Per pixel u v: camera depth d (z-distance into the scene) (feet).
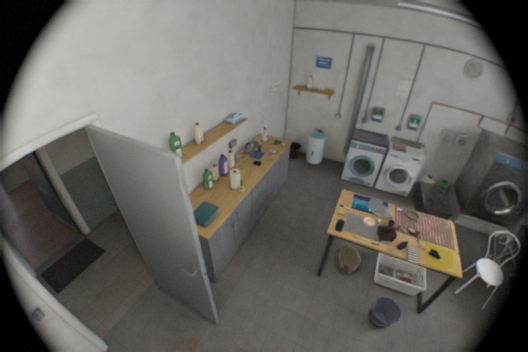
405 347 7.296
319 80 14.435
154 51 5.842
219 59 8.357
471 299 8.513
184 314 8.206
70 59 4.083
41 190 9.933
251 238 11.122
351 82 13.664
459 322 7.801
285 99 15.711
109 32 4.608
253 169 10.524
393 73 12.373
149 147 4.079
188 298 7.821
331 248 10.763
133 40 5.200
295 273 9.704
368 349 7.327
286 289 9.130
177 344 7.366
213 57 8.029
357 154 13.774
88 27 4.156
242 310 8.424
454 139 12.637
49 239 10.471
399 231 7.950
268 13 10.379
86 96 4.653
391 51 11.823
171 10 5.837
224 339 7.589
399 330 7.786
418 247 7.390
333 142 16.283
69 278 8.910
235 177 8.971
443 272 6.684
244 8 8.662
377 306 8.245
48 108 4.012
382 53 12.079
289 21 12.663
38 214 11.768
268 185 11.545
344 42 12.628
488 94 10.567
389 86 12.834
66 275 9.003
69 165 9.294
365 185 14.691
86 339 6.160
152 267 7.904
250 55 10.156
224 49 8.426
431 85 11.791
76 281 8.877
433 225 8.183
